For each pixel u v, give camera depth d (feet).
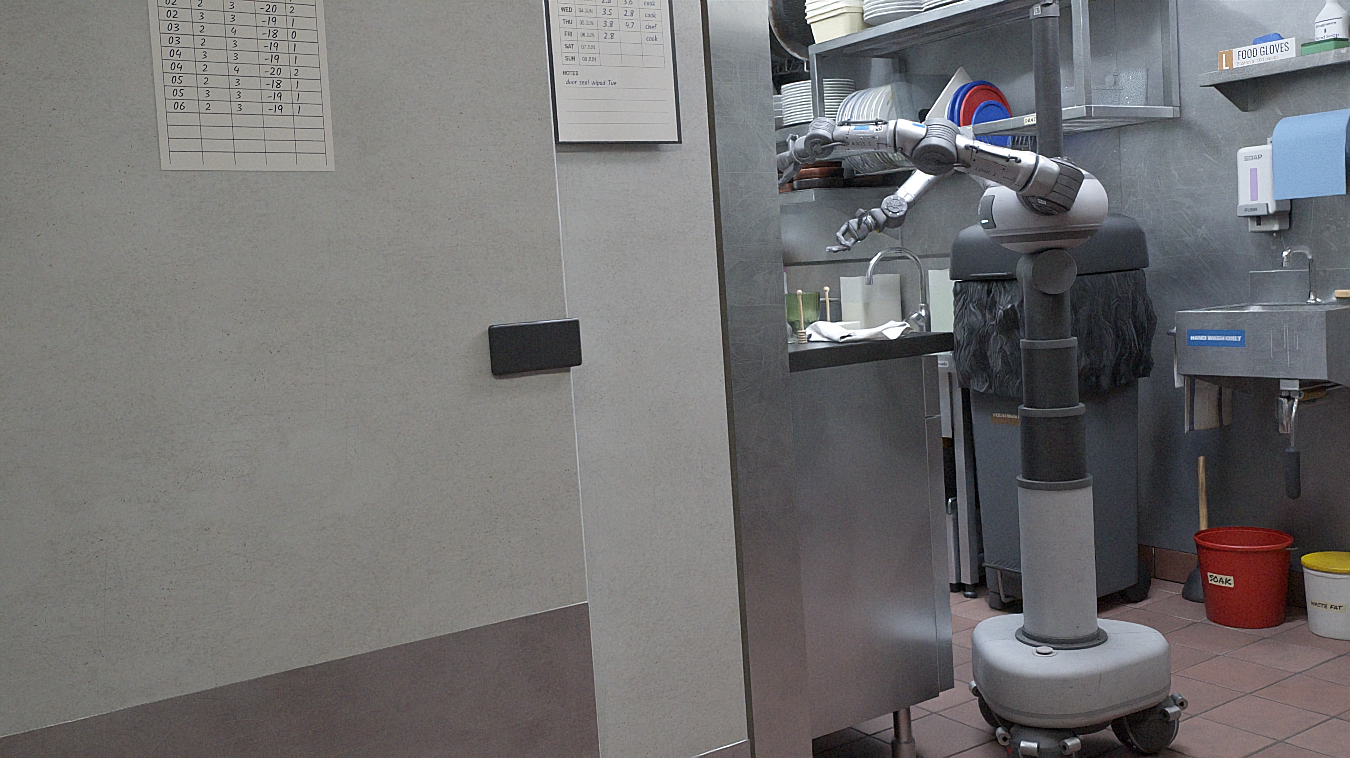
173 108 4.914
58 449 4.734
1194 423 11.710
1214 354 10.973
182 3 4.919
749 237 6.792
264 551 5.168
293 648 5.248
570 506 5.946
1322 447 11.473
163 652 4.966
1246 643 10.918
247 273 5.092
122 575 4.873
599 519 6.345
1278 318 10.444
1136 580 12.275
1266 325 10.539
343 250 5.305
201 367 5.007
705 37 6.685
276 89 5.128
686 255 6.578
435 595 5.587
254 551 5.146
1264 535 11.796
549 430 5.870
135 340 4.869
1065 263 8.283
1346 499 11.335
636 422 6.445
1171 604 12.205
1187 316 11.157
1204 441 12.484
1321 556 11.197
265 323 5.138
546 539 5.882
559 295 5.874
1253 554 11.164
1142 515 13.189
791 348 8.158
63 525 4.753
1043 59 8.323
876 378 8.316
